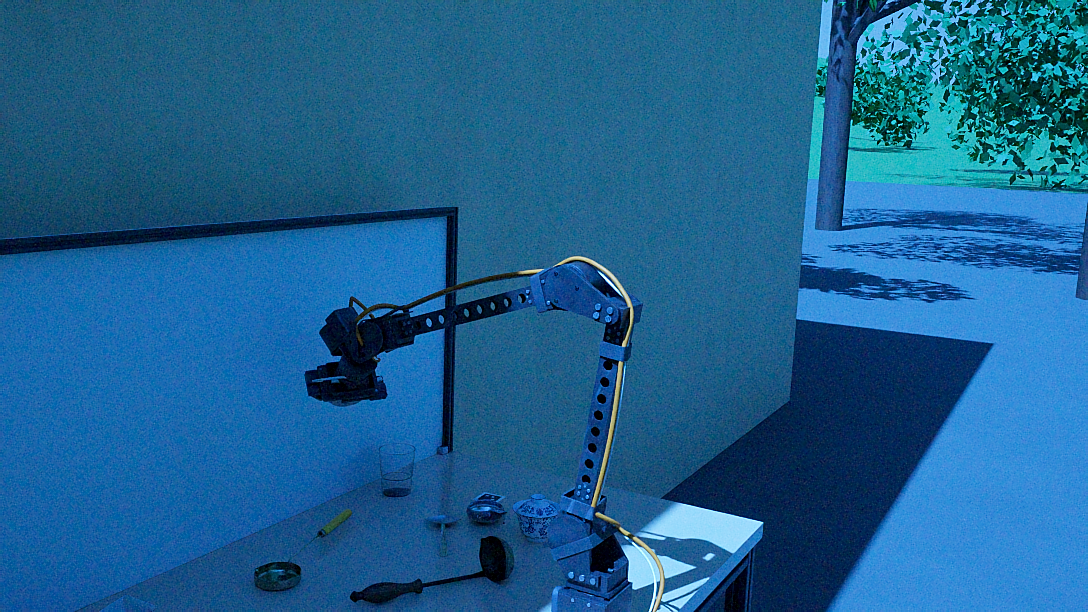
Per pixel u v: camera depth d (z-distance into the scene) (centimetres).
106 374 158.9
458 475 228.8
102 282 156.3
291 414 197.2
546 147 305.5
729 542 196.3
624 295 146.7
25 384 146.9
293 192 212.4
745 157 473.9
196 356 174.5
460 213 268.7
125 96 173.7
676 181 401.2
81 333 154.1
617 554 157.9
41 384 149.2
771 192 517.5
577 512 152.3
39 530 151.7
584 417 351.6
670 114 387.8
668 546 193.3
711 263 449.3
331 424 208.1
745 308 501.6
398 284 222.4
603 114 336.9
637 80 357.6
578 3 312.6
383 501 211.0
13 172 157.5
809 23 542.8
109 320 158.2
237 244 179.7
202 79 187.9
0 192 156.1
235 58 194.3
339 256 204.1
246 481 188.6
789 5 507.0
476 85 268.3
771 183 515.7
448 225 235.8
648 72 365.1
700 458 467.5
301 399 199.2
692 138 411.1
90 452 158.0
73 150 166.2
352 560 181.6
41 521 151.9
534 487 222.9
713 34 418.2
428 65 248.7
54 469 152.8
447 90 256.9
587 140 328.9
